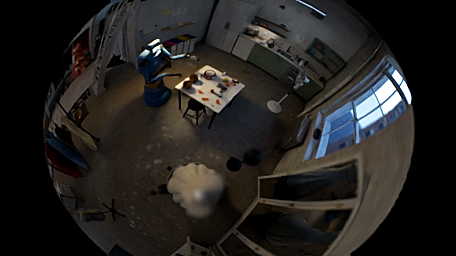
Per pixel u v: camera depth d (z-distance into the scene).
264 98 3.351
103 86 2.187
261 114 3.105
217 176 0.810
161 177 2.032
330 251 0.251
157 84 2.135
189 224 1.779
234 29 2.999
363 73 1.308
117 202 1.518
